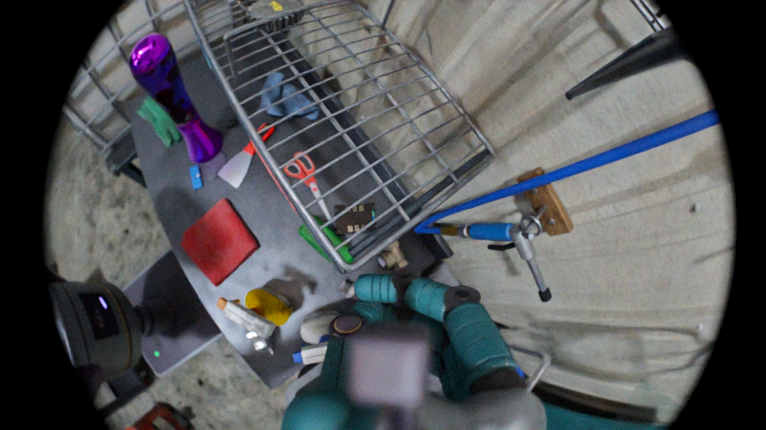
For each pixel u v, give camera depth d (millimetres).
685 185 149
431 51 386
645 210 233
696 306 168
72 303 242
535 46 232
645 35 109
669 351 233
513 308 648
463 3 273
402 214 324
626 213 263
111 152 671
